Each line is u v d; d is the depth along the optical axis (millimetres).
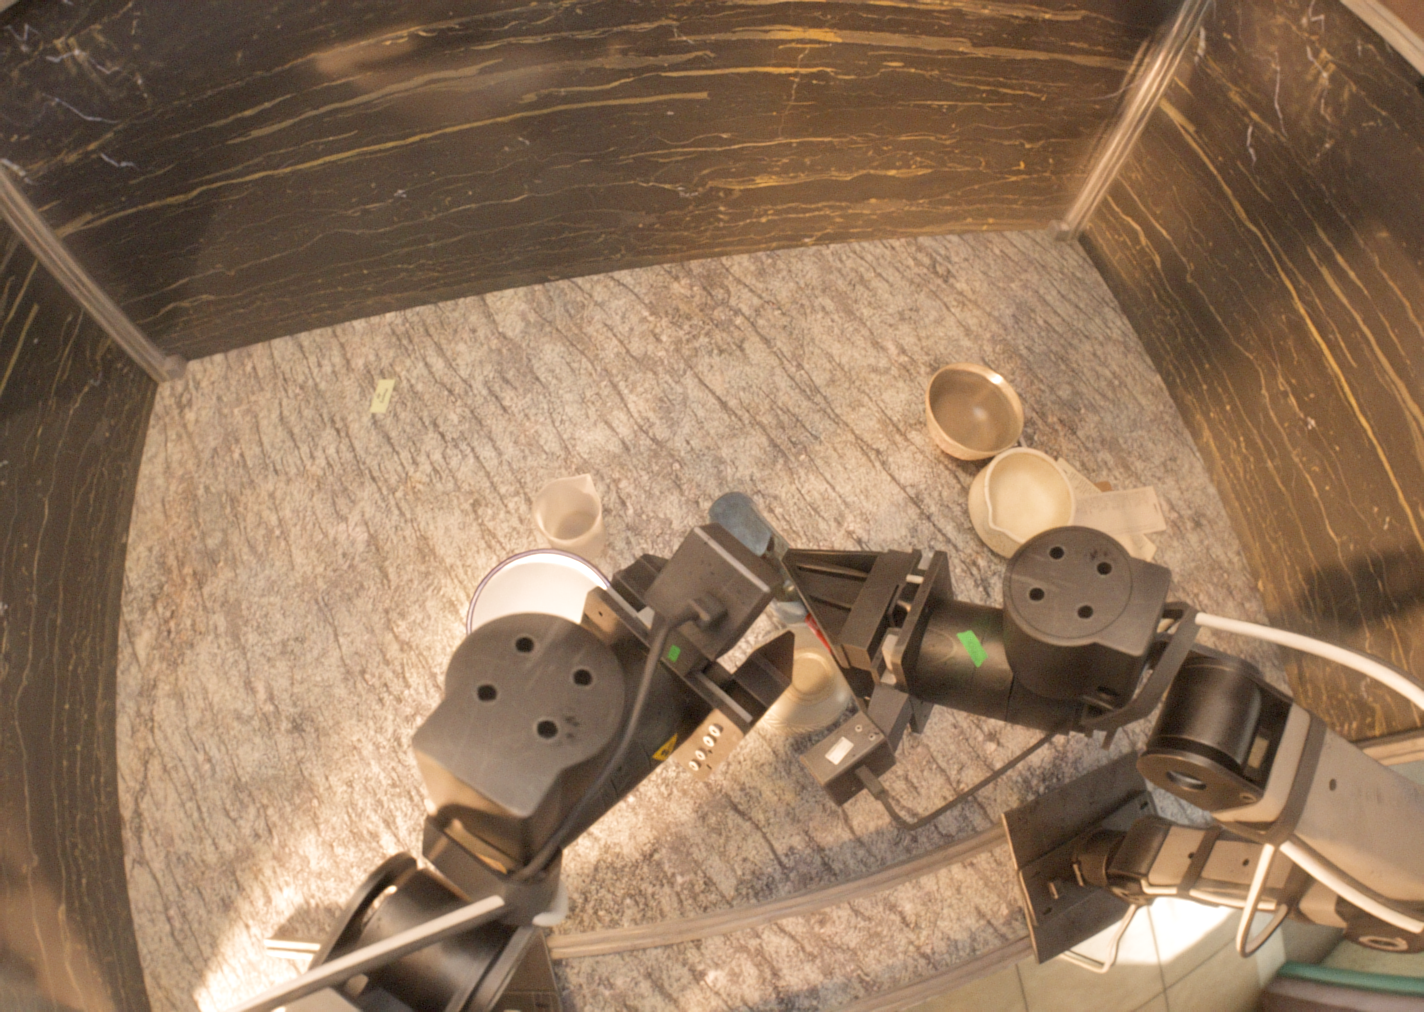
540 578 650
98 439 604
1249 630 199
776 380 806
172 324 708
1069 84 710
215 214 594
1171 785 234
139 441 697
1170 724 232
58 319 535
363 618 629
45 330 509
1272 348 623
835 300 876
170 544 643
